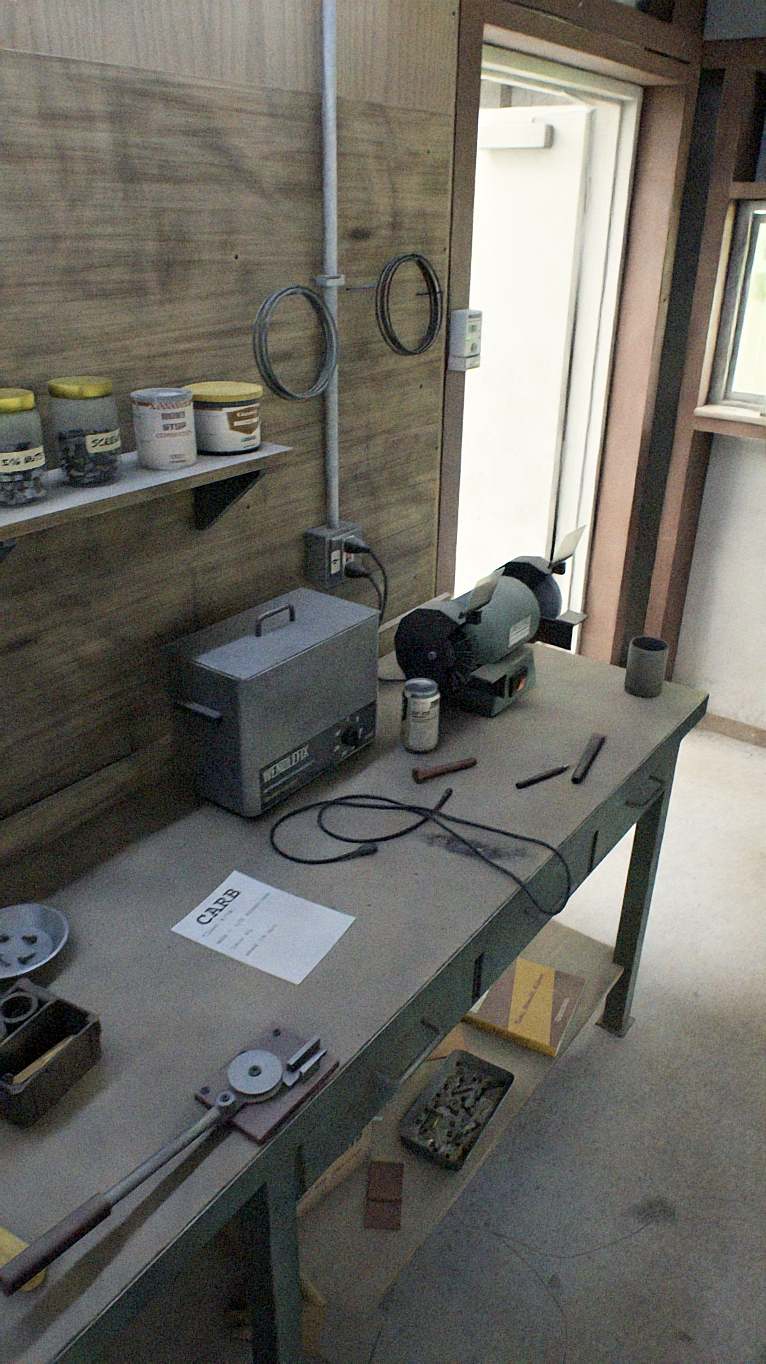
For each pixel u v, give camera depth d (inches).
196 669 54.76
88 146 47.92
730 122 104.07
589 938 89.26
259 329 58.71
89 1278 32.86
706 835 117.58
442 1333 64.64
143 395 50.72
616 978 84.85
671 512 124.58
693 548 132.80
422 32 65.38
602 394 117.80
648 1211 72.95
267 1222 42.51
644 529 136.38
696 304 113.29
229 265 57.62
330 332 63.12
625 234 109.87
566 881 60.08
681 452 120.91
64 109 46.31
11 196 45.46
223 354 59.31
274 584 69.63
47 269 48.10
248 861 54.23
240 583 66.64
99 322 51.47
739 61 101.39
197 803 59.35
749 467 124.64
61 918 47.74
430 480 82.44
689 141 105.27
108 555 56.57
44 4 43.98
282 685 55.52
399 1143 69.26
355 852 54.58
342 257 65.47
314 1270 60.71
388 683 74.68
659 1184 75.03
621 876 110.09
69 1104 39.32
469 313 77.10
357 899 51.44
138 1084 40.32
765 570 128.08
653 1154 77.46
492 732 68.03
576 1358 63.29
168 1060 41.50
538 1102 81.92
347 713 61.93
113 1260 33.47
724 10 107.51
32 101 44.90
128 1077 40.63
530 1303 66.56
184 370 57.18
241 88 54.48
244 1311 57.43
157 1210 35.22
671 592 130.38
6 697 53.58
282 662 54.98
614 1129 79.57
